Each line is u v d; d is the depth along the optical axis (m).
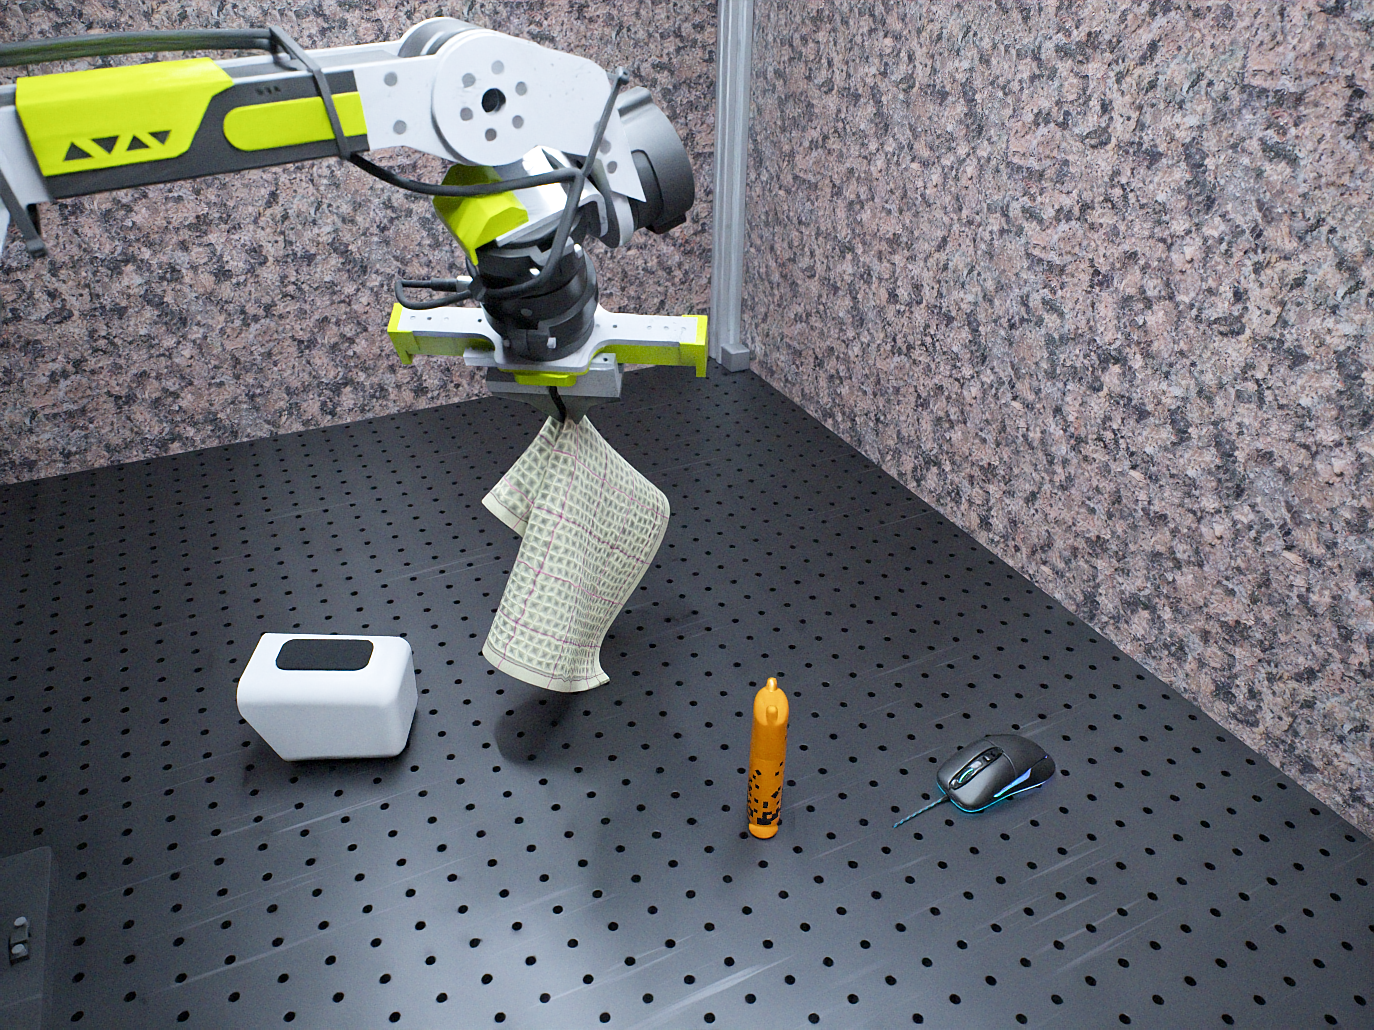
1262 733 0.709
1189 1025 0.541
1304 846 0.646
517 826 0.649
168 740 0.710
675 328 0.576
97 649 0.793
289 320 1.055
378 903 0.598
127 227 0.947
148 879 0.610
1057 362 0.805
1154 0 0.657
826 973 0.564
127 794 0.667
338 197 1.018
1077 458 0.809
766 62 1.090
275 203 0.995
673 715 0.740
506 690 0.760
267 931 0.581
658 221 0.531
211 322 1.021
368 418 1.147
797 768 0.697
